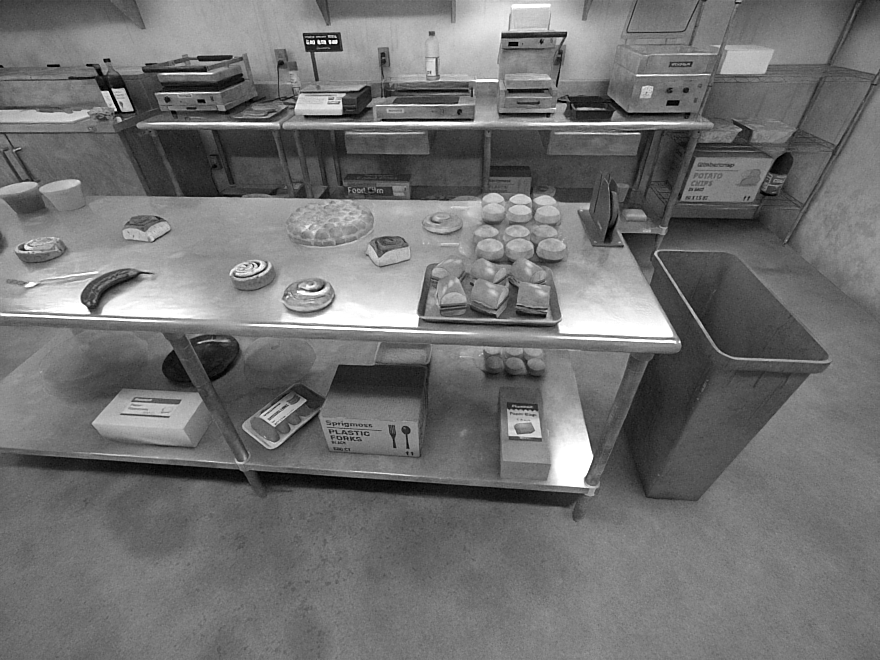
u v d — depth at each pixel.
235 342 1.873
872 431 1.749
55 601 1.320
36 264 1.203
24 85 2.741
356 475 1.389
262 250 1.240
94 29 2.903
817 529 1.443
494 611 1.274
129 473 1.669
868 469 1.615
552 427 1.497
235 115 2.522
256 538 1.459
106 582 1.360
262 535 1.467
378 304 1.015
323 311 0.998
